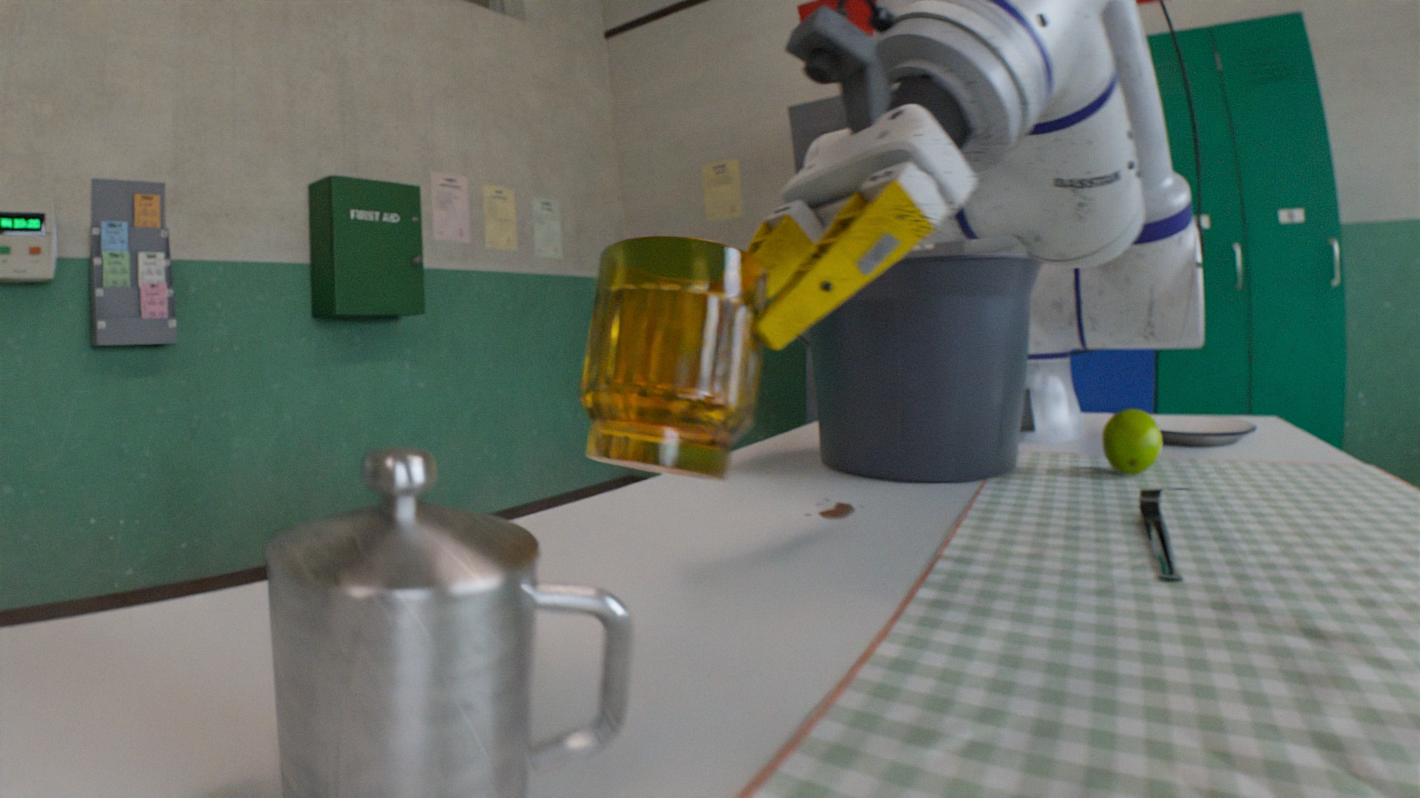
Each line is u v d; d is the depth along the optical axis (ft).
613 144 11.597
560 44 10.889
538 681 0.956
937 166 0.725
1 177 6.215
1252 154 2.954
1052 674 0.634
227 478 7.509
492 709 0.555
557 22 10.880
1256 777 0.270
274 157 7.896
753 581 1.247
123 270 6.677
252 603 1.336
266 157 7.839
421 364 9.033
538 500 10.288
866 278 0.784
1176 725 0.411
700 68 10.069
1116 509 1.153
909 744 0.610
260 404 7.751
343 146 8.426
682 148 10.520
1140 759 0.398
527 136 10.307
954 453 1.710
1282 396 2.810
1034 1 0.719
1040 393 2.081
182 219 7.275
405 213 8.226
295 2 8.066
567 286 10.720
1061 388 2.046
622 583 1.333
